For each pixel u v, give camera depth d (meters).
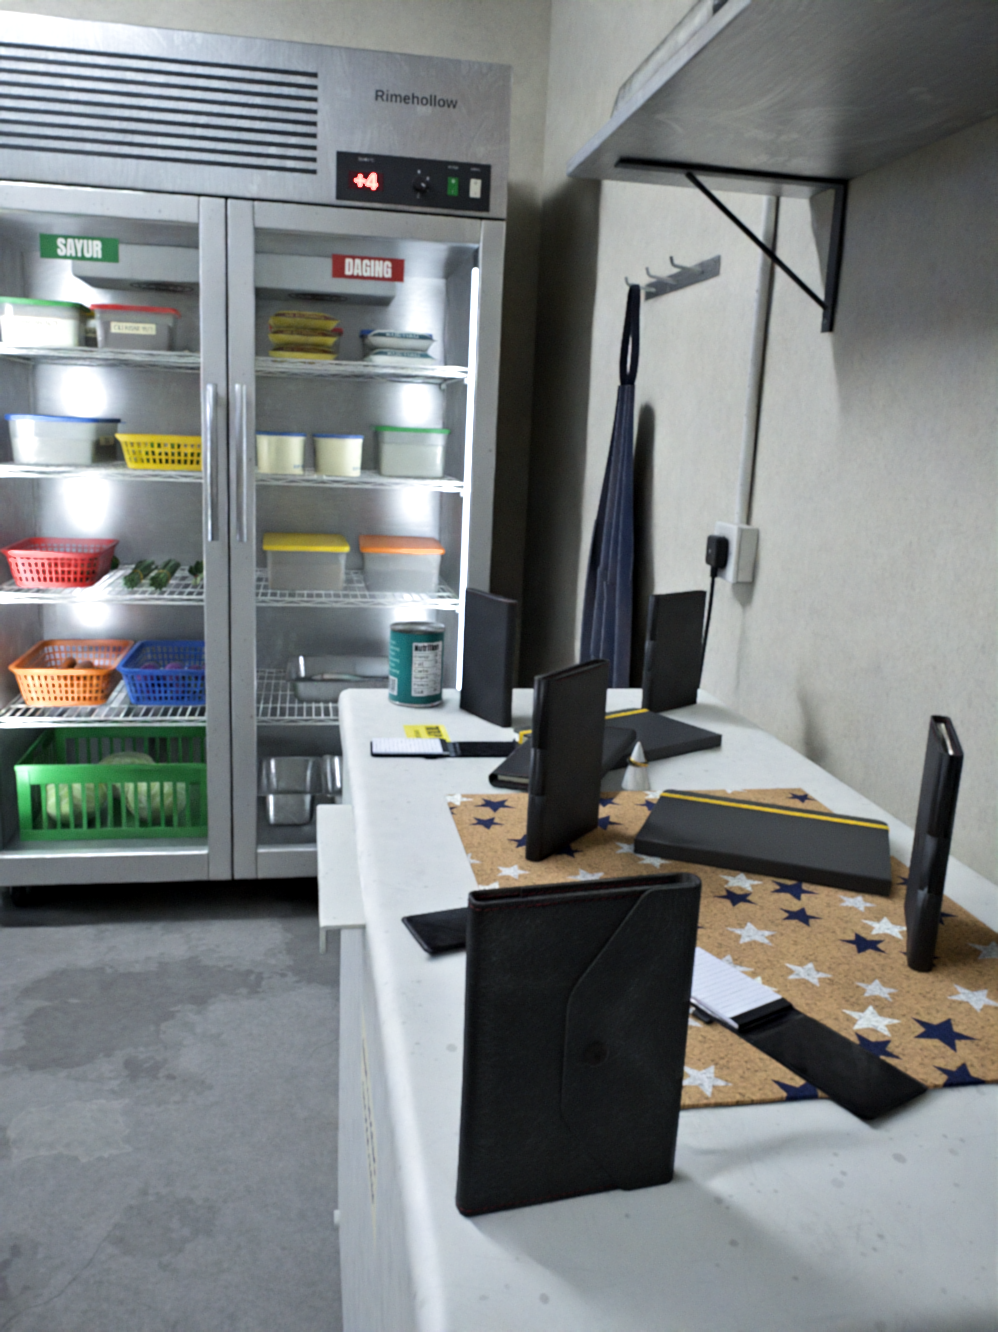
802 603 1.426
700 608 1.402
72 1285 1.476
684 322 1.876
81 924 2.533
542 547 2.992
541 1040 0.468
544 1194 0.488
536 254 3.049
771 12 0.802
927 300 1.139
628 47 2.208
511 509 3.202
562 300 2.772
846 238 1.311
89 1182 1.679
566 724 0.874
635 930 0.468
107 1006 2.186
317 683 2.708
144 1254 1.539
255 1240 1.577
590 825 0.944
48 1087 1.912
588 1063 0.475
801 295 1.431
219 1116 1.856
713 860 0.879
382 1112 0.702
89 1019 2.136
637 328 2.011
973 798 1.057
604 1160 0.491
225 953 2.429
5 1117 1.824
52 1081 1.930
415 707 1.352
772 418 1.520
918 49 0.861
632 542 2.024
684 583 1.871
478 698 1.318
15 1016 2.133
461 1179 0.476
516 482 3.187
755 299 1.528
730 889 0.838
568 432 2.702
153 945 2.449
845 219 1.314
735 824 0.940
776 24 0.825
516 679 3.325
